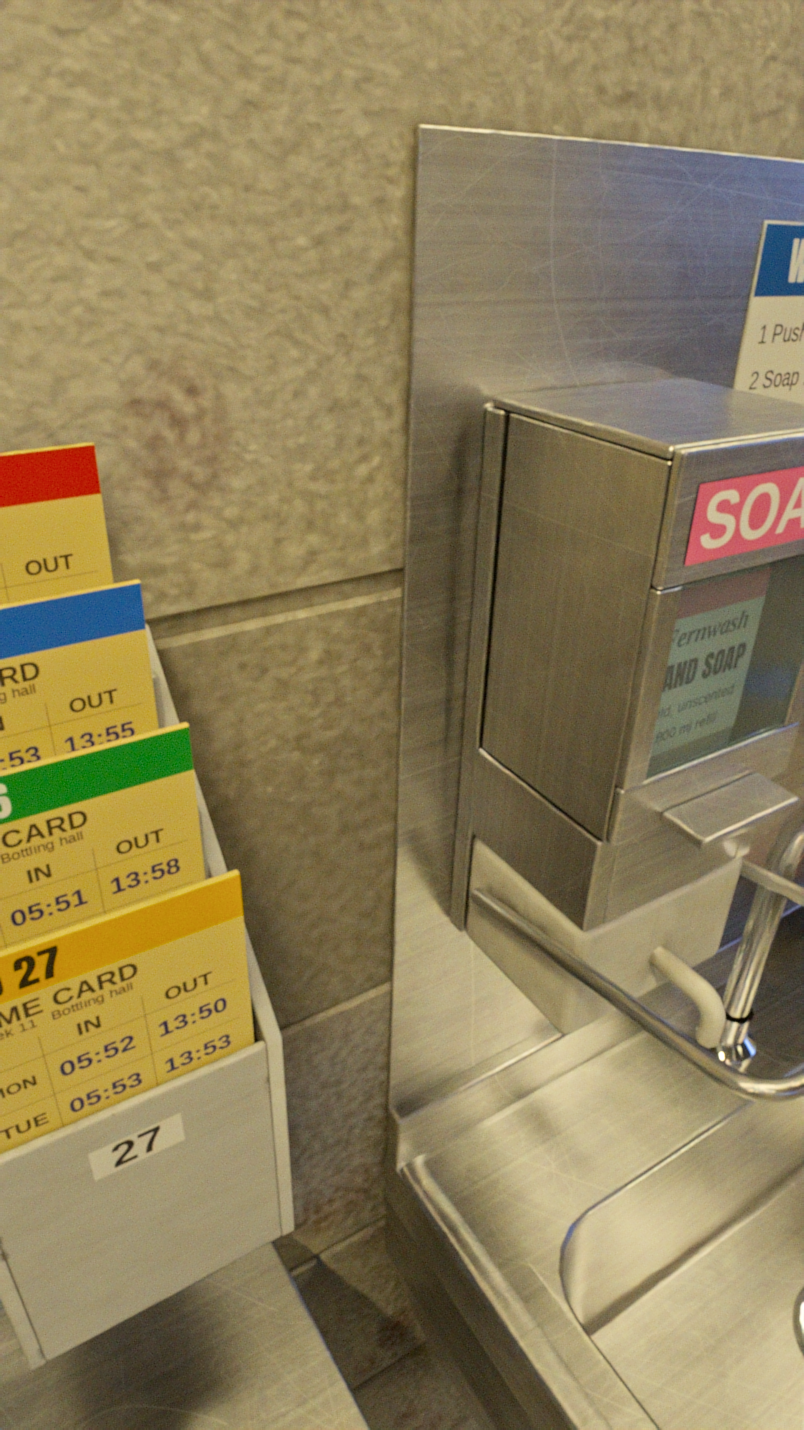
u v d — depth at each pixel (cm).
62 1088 26.1
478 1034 56.5
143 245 26.9
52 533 27.8
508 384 35.9
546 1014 43.2
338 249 30.1
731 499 30.1
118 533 30.5
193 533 32.0
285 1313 47.2
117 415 28.8
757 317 41.5
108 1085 27.1
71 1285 29.6
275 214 28.5
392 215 30.6
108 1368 44.5
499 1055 58.8
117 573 31.1
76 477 27.4
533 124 31.8
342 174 29.1
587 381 38.0
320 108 27.8
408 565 37.3
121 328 27.6
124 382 28.4
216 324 29.1
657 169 35.1
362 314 31.6
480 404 35.6
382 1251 63.4
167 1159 29.3
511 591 37.3
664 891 41.1
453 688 41.8
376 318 32.0
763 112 36.9
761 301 41.1
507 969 45.3
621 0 31.4
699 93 34.9
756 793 37.7
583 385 38.0
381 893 46.0
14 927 26.4
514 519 36.0
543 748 38.1
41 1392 43.4
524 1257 51.8
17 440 27.5
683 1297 63.2
